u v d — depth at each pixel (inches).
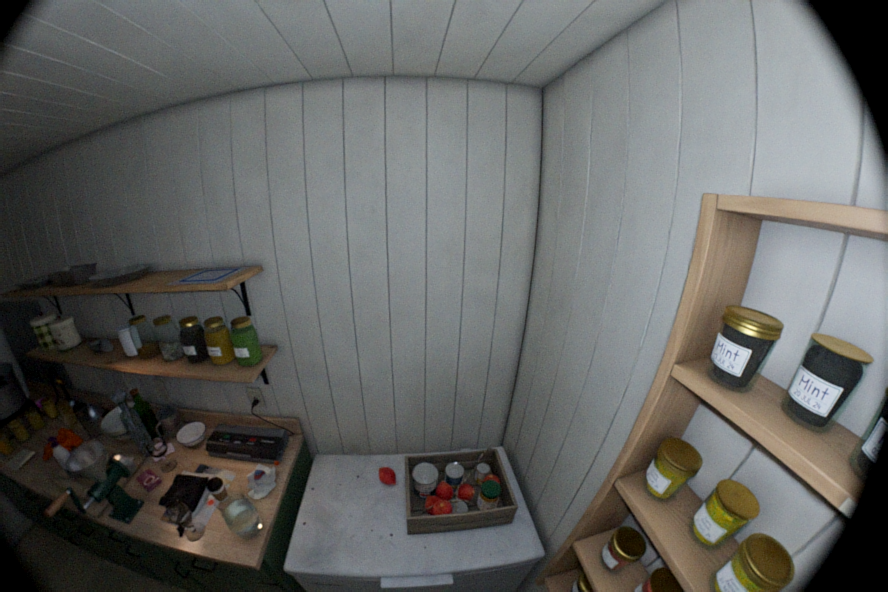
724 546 8.28
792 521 5.76
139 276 32.07
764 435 6.34
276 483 36.26
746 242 9.61
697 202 13.47
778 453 5.60
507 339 43.34
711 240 9.45
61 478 23.59
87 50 11.77
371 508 35.87
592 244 25.57
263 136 31.32
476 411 48.01
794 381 6.48
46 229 30.77
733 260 9.88
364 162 33.55
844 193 5.01
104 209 31.55
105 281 27.33
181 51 17.27
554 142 30.66
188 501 29.11
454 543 30.59
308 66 25.63
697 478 12.27
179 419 42.64
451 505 32.78
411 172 34.37
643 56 14.95
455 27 19.56
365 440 48.91
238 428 42.89
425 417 47.69
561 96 27.42
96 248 33.44
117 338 39.10
